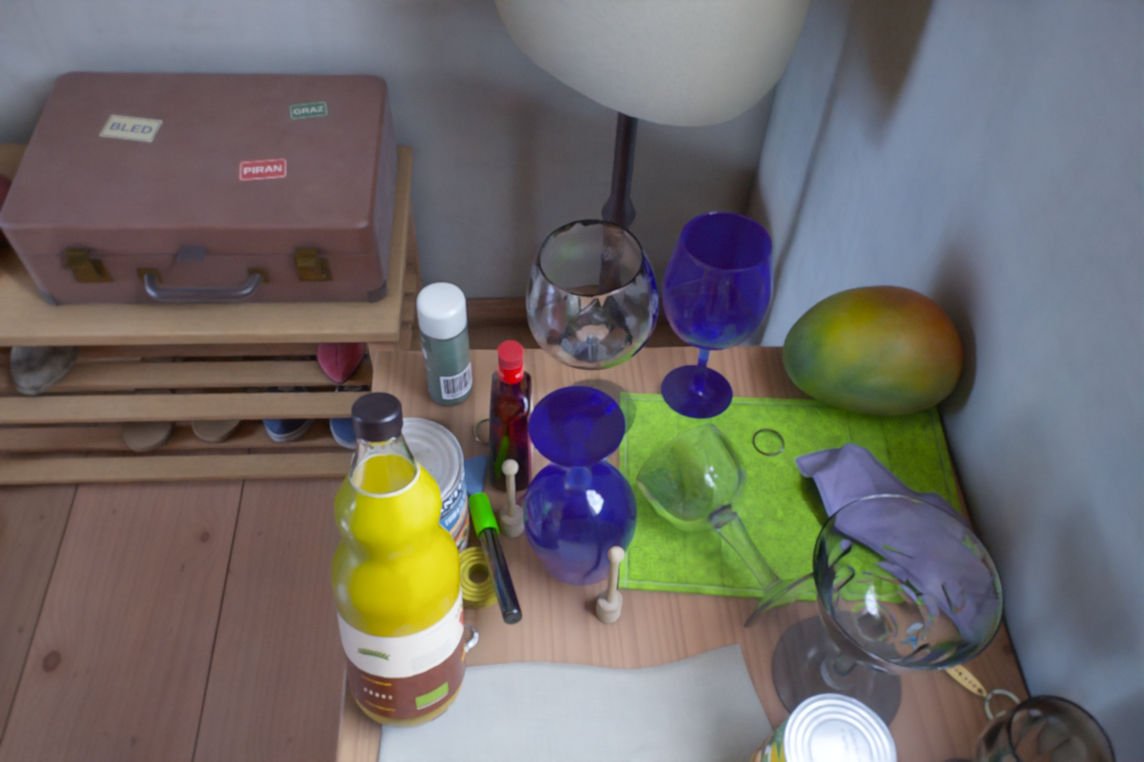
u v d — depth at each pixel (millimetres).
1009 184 822
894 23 1066
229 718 1502
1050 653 771
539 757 756
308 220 1261
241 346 1602
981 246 872
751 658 809
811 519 881
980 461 879
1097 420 703
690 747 765
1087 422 715
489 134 1593
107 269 1303
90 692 1519
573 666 797
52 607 1595
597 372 974
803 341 894
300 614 1601
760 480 903
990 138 854
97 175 1295
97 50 1443
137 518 1692
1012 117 816
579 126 1588
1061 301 746
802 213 1413
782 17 948
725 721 777
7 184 1439
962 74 906
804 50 1396
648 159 1650
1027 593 803
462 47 1461
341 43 1448
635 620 824
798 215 1433
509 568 848
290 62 1470
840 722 677
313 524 1696
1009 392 826
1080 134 720
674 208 1744
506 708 777
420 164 1638
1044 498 774
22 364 1522
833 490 868
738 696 788
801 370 894
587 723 772
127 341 1345
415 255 1719
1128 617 672
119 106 1375
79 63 1460
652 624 822
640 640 814
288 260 1302
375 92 1414
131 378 1558
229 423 1710
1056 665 762
